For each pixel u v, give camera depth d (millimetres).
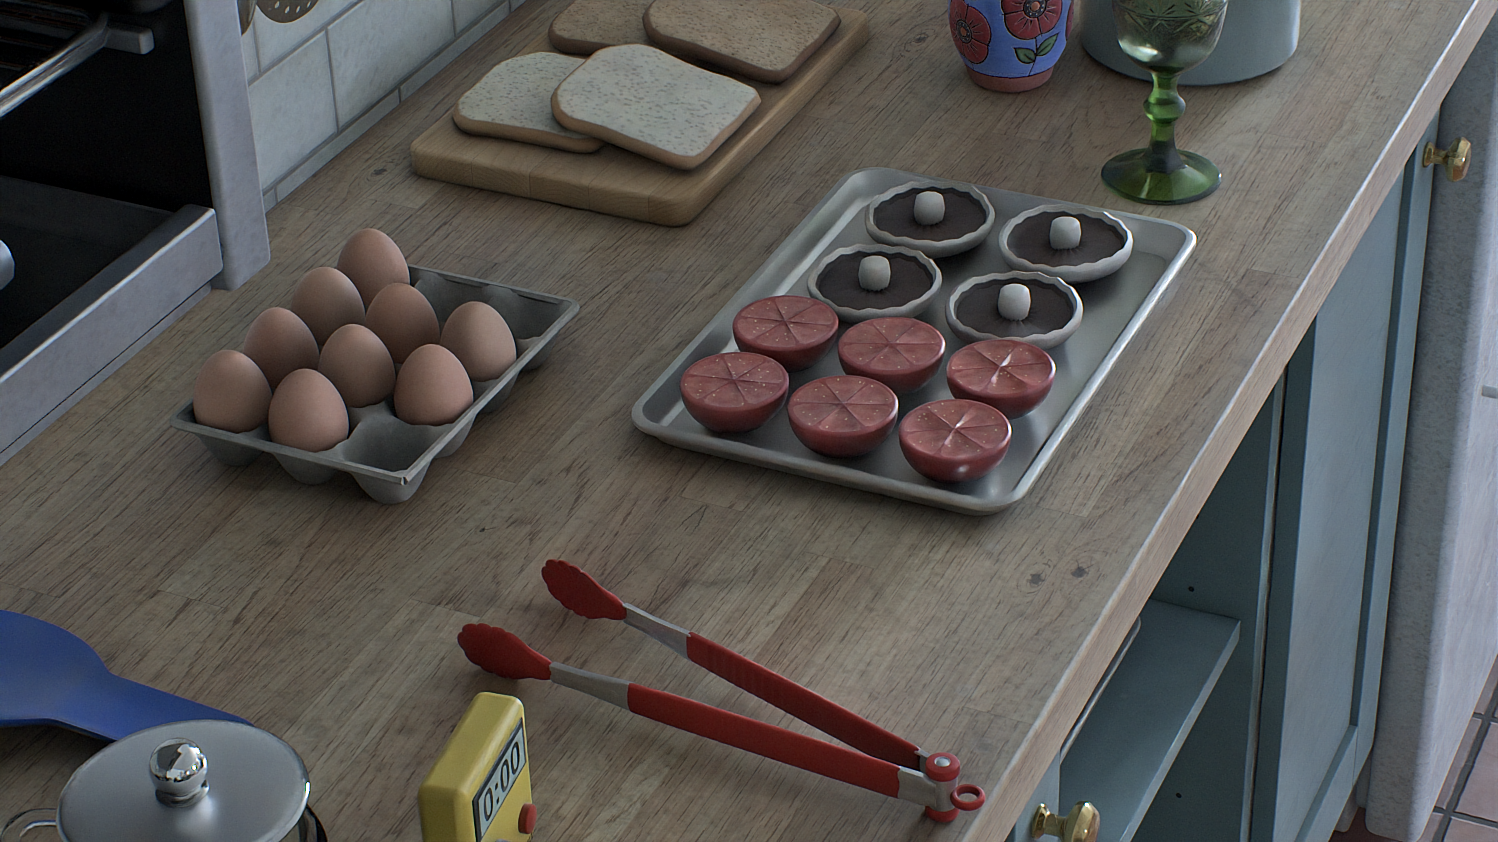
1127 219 1806
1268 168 1891
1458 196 2303
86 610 1524
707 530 1568
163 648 1495
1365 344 2227
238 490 1614
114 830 1174
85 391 1131
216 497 1609
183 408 1622
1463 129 2273
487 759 1282
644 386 1692
